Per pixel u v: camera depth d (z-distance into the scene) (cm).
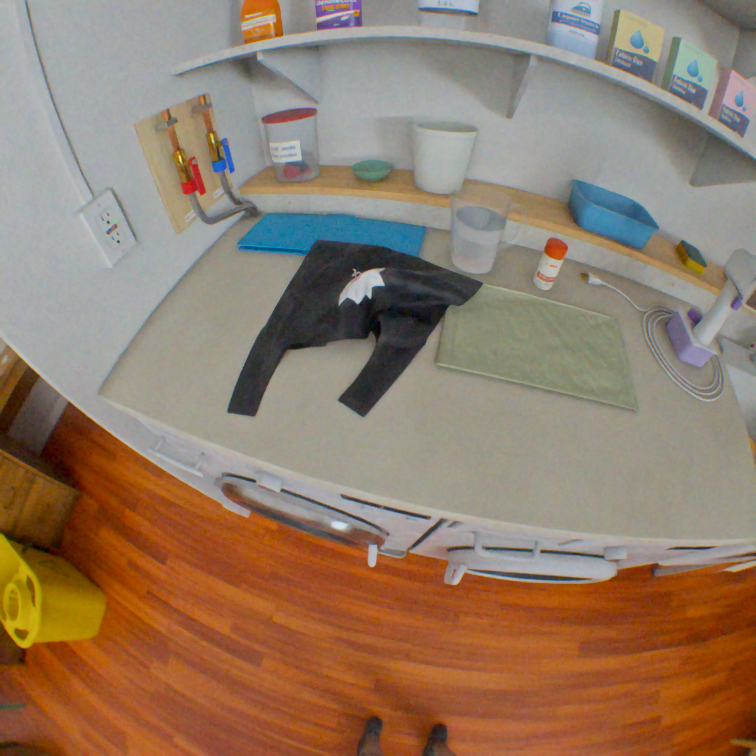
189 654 84.4
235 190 71.7
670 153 44.1
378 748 55.9
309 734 69.5
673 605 82.7
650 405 42.5
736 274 30.3
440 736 65.4
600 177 57.9
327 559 110.4
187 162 47.3
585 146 53.5
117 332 49.4
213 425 42.6
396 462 39.6
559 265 52.3
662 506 33.1
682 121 36.5
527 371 46.1
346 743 67.7
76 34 16.0
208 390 46.0
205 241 67.5
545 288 57.1
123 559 103.6
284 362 48.6
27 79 14.1
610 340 49.6
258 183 71.6
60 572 79.5
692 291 55.6
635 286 60.1
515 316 52.6
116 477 125.5
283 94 61.5
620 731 54.0
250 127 67.0
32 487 87.6
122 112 32.9
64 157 26.6
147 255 51.9
